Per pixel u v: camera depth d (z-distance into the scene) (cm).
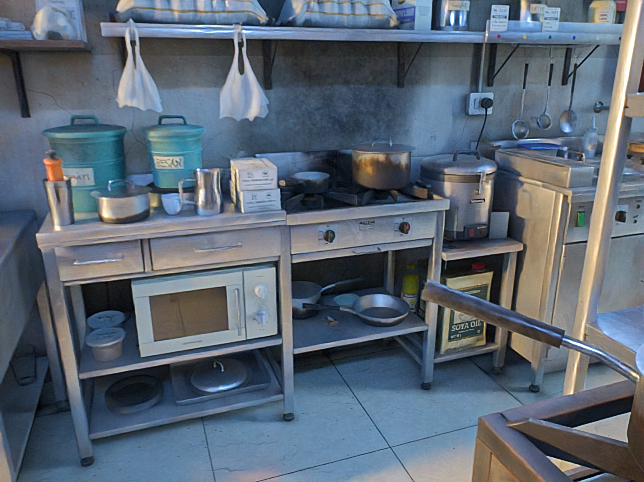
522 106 219.9
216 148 196.5
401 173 189.2
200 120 191.6
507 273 208.8
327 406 202.6
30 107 172.3
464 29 189.1
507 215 207.0
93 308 198.9
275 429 189.7
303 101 202.3
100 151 161.4
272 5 188.1
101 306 199.6
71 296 194.8
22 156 175.7
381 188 189.0
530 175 201.0
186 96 187.5
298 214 168.1
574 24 197.5
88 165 160.7
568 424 53.6
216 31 156.7
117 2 171.7
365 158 187.7
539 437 49.7
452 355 212.0
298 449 179.7
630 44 71.4
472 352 215.1
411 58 211.9
